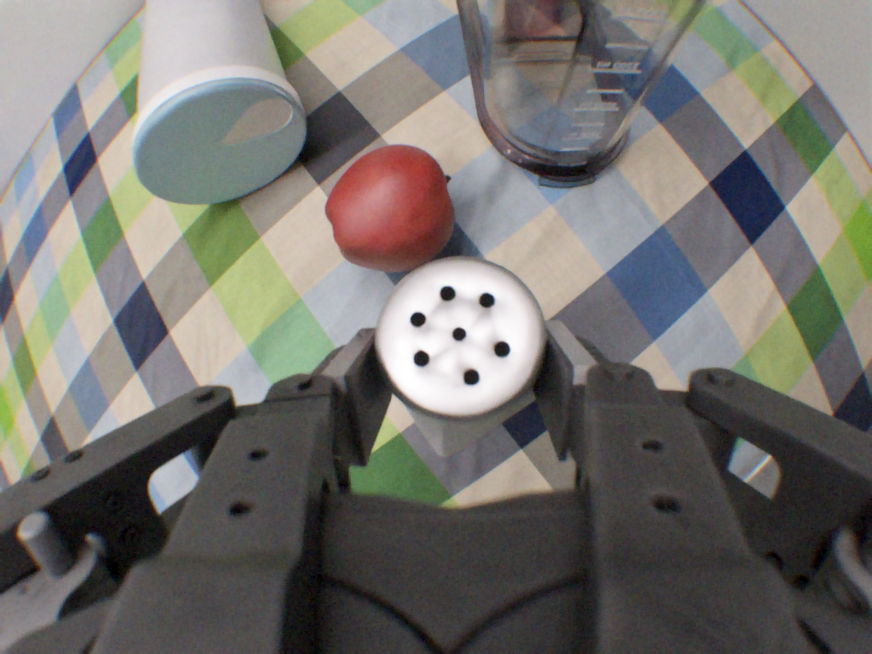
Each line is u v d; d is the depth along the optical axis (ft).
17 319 0.930
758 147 0.683
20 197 0.944
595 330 0.730
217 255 0.818
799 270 0.672
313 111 0.796
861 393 0.639
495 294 0.287
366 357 0.282
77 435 0.881
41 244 0.913
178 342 0.829
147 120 0.465
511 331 0.278
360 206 0.566
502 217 0.751
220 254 0.817
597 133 0.574
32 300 0.916
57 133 0.921
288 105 0.597
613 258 0.727
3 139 0.806
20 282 0.930
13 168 0.936
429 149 0.767
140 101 0.505
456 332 0.583
